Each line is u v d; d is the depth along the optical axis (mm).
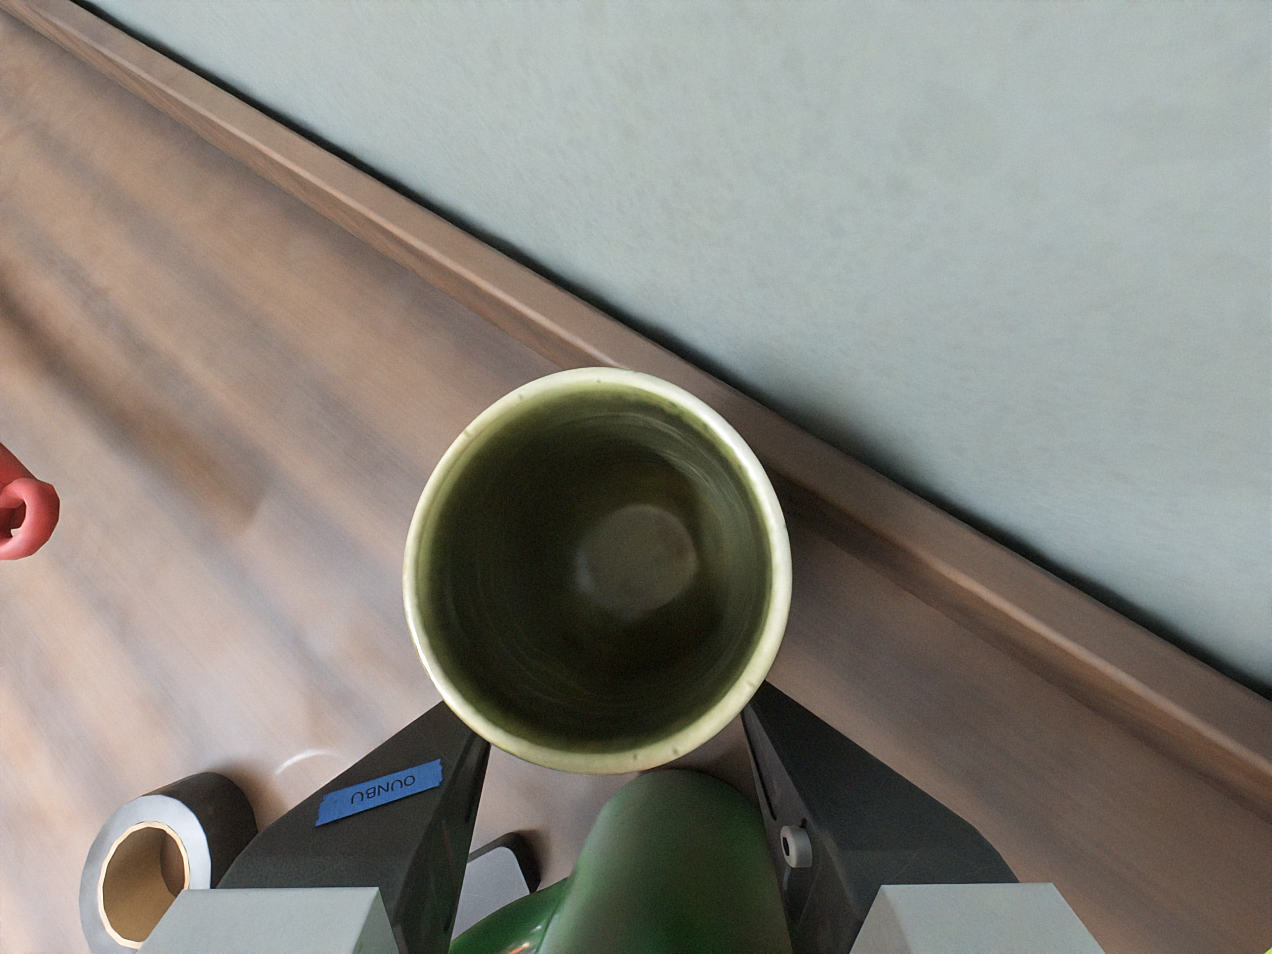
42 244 282
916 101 56
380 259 234
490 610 114
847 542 152
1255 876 133
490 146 129
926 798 76
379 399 217
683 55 70
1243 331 56
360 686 190
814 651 164
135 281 261
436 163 162
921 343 91
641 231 119
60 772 205
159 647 210
